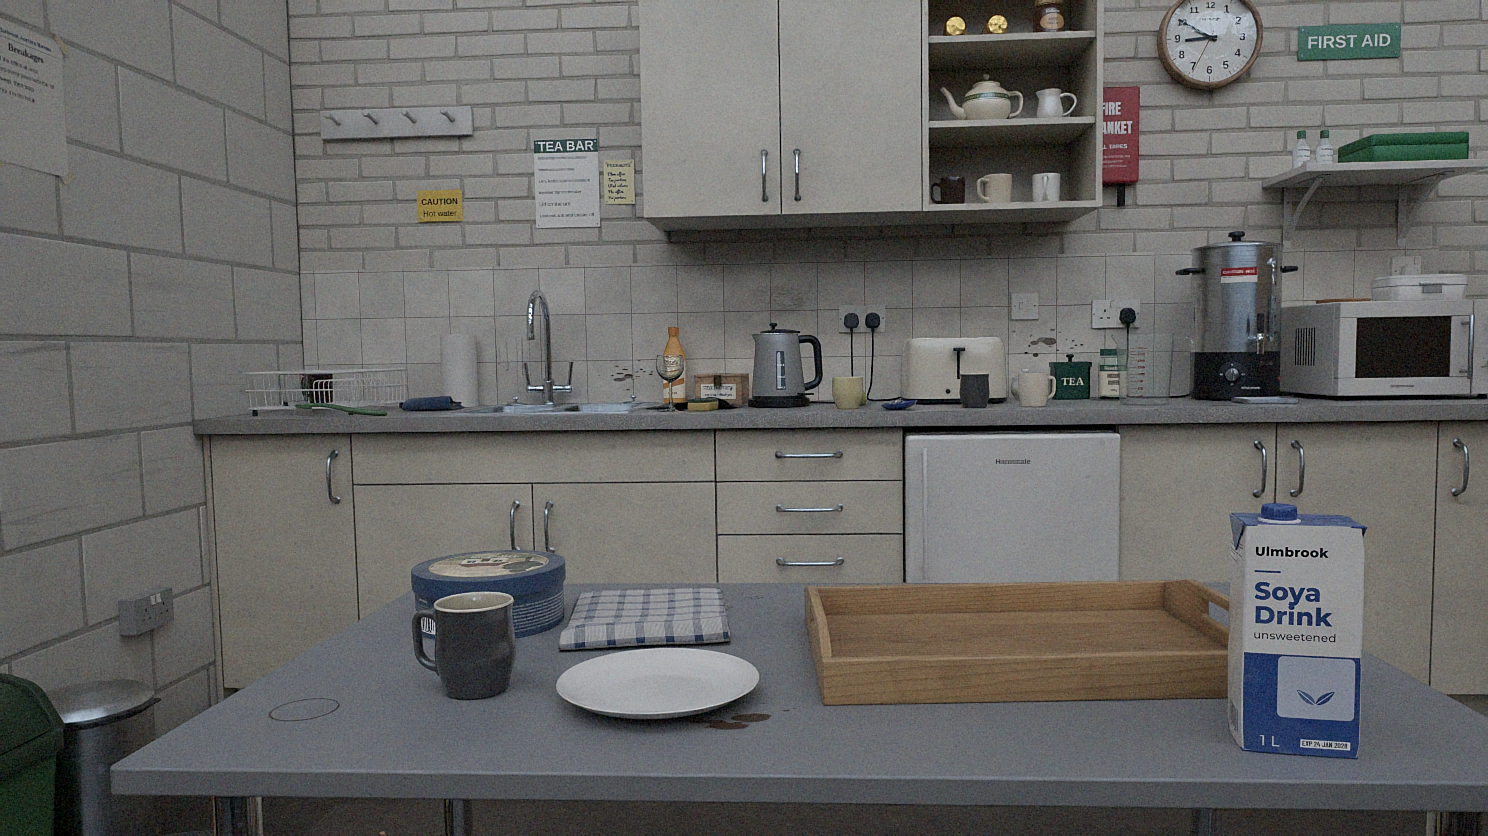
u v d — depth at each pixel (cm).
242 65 302.4
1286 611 83.0
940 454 263.7
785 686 103.0
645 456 272.7
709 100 289.2
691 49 288.5
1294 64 310.2
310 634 282.4
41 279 223.0
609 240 327.4
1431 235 311.3
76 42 234.5
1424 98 308.7
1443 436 259.2
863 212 289.3
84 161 236.7
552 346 330.2
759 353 292.0
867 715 94.4
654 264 326.2
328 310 334.1
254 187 308.0
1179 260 315.7
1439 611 262.5
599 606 134.4
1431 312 273.0
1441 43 307.2
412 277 331.5
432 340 332.6
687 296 326.3
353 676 108.5
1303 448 261.6
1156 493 264.8
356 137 328.1
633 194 325.2
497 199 328.9
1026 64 308.8
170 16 269.1
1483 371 273.3
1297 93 310.8
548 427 269.7
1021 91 312.6
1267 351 282.1
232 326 295.8
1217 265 283.6
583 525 275.2
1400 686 100.0
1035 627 119.9
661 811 237.7
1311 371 290.8
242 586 282.6
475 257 330.7
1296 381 300.0
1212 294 285.2
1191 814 140.9
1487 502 259.7
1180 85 312.6
